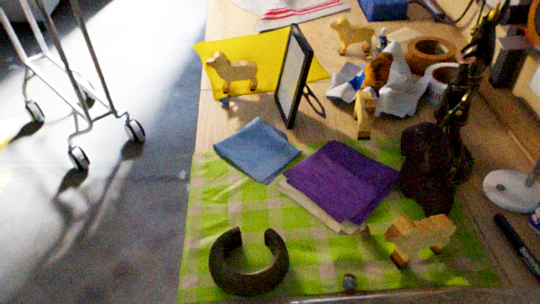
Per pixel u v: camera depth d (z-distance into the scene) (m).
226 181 0.768
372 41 1.140
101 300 1.575
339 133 0.862
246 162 0.796
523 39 0.830
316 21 1.238
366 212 0.698
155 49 2.964
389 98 0.853
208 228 0.690
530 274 0.619
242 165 0.791
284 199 0.732
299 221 0.696
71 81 1.778
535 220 0.669
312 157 0.792
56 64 2.298
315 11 1.278
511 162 0.787
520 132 0.837
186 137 2.252
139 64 2.819
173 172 2.058
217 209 0.720
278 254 0.608
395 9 1.210
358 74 0.966
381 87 0.945
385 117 0.897
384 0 1.213
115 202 1.926
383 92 0.862
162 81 2.662
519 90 0.920
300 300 0.596
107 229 1.814
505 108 0.895
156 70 2.760
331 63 1.065
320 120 0.896
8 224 1.852
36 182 2.034
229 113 0.923
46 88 2.628
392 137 0.848
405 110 0.872
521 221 0.688
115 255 1.716
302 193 0.735
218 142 0.832
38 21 3.311
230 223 0.696
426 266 0.630
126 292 1.595
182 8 3.449
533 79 0.595
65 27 3.232
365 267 0.629
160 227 1.813
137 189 1.981
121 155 2.159
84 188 1.996
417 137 0.632
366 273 0.622
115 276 1.646
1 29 3.212
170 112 2.420
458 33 1.154
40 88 2.629
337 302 0.545
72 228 1.825
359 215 0.694
